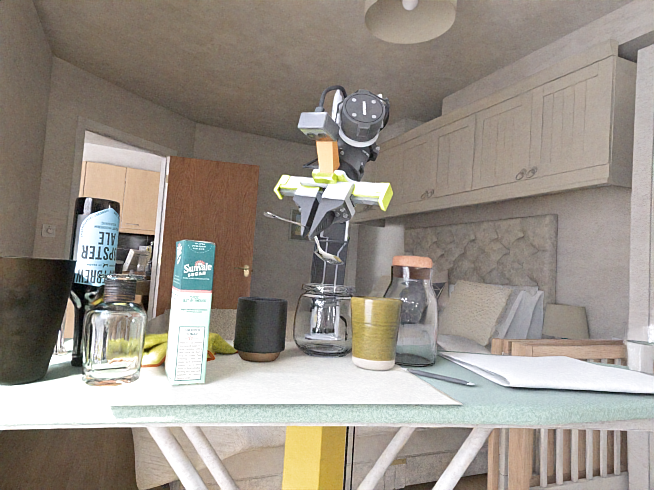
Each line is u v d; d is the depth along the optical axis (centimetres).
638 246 168.9
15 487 200.6
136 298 495.7
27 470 216.1
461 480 232.6
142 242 553.5
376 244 456.8
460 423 53.3
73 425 46.0
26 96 243.8
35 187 285.5
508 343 162.1
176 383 52.1
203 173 397.3
